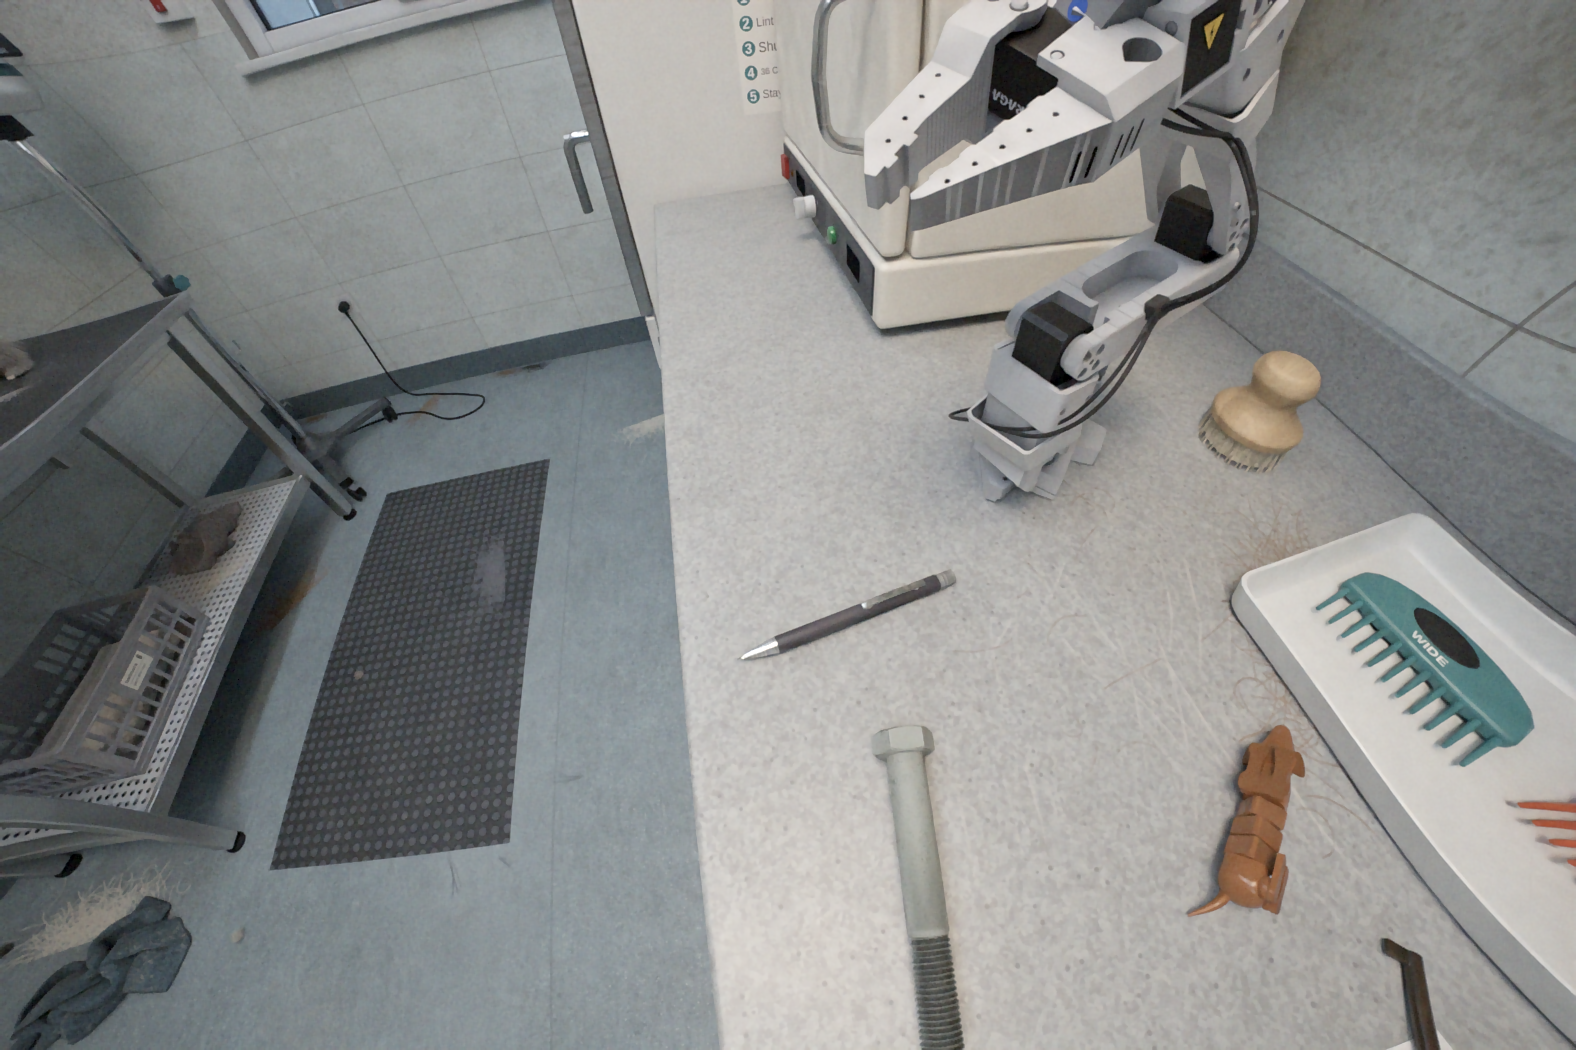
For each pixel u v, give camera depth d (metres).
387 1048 0.786
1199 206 0.247
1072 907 0.214
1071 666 0.285
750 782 0.263
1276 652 0.263
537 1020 0.817
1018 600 0.314
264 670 1.296
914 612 0.316
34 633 1.080
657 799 1.053
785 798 0.257
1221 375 0.433
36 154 0.948
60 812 0.719
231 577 1.246
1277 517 0.334
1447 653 0.244
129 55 1.098
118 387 0.929
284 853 0.997
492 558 1.475
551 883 0.961
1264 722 0.253
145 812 0.837
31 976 0.868
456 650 1.297
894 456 0.398
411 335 1.899
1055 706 0.273
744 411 0.444
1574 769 0.214
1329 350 0.383
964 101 0.159
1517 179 0.258
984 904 0.220
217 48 1.129
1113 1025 0.184
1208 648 0.282
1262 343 0.447
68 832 0.851
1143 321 0.253
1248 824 0.210
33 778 0.831
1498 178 0.264
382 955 0.881
